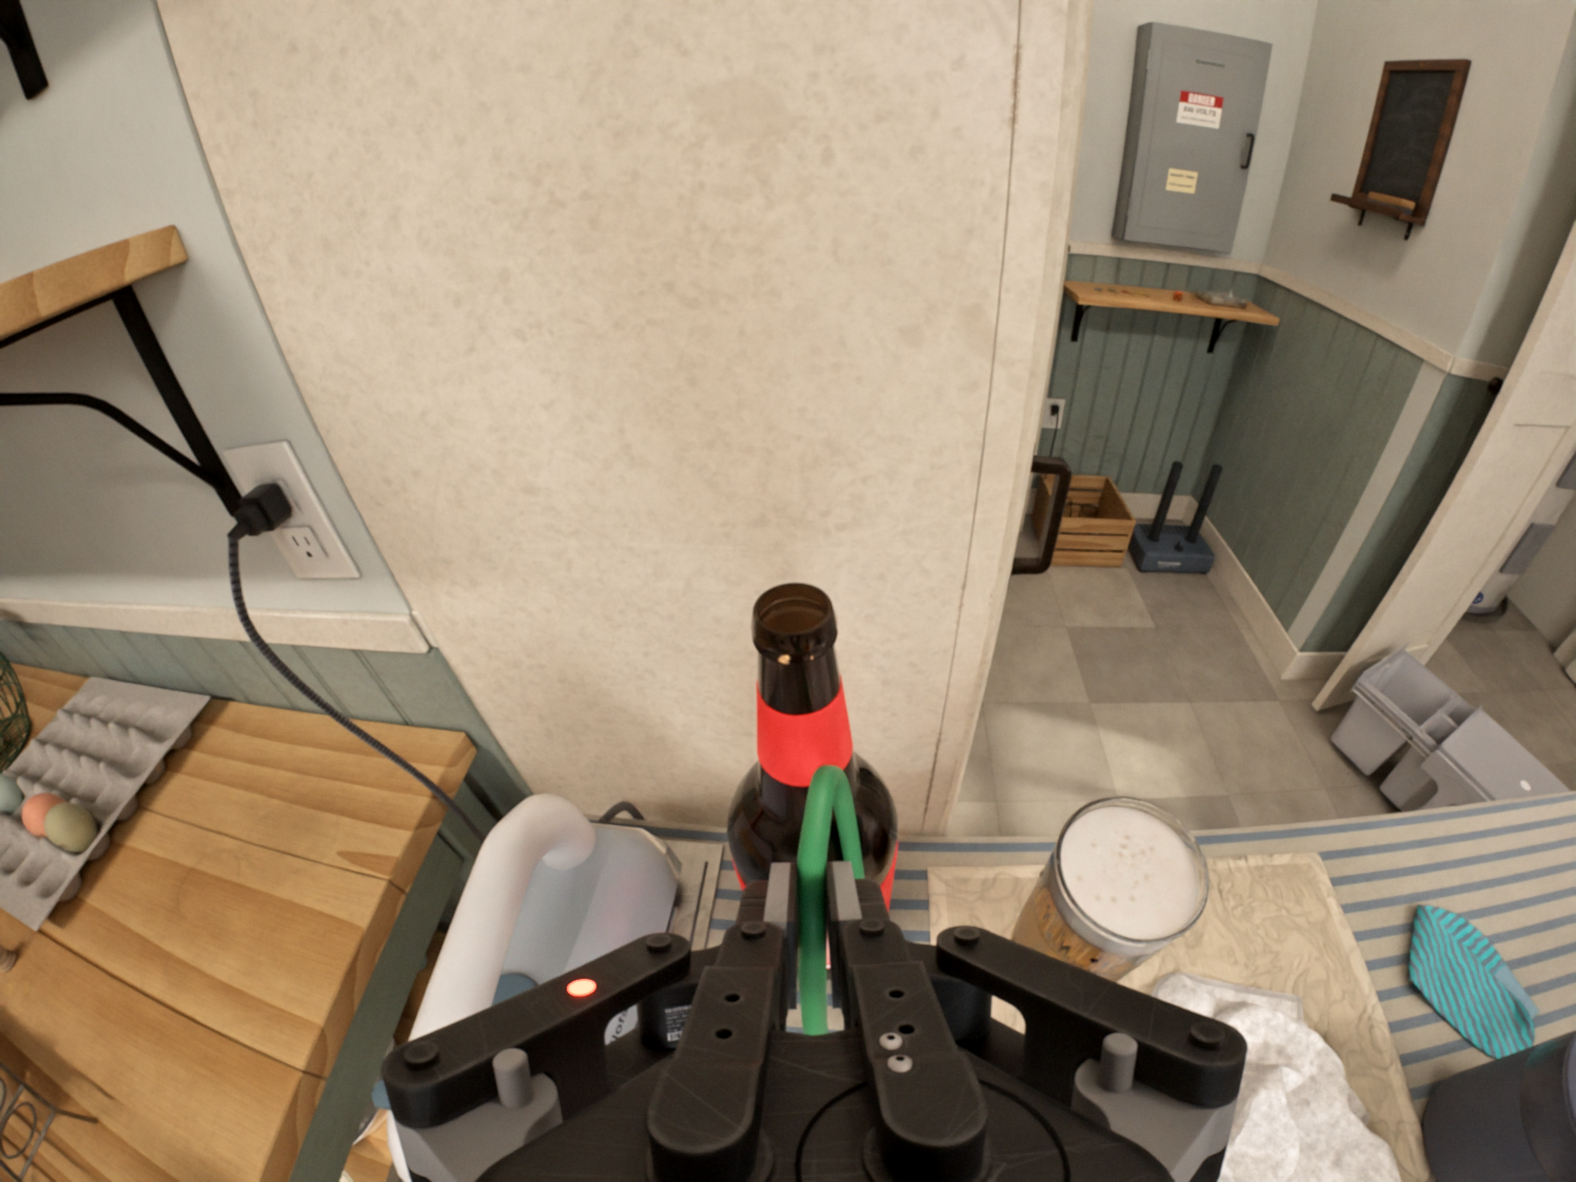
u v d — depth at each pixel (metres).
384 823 0.434
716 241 0.242
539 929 0.301
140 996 0.298
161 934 0.338
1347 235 1.176
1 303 0.147
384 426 0.311
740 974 0.090
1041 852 0.404
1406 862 0.353
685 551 0.358
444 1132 0.061
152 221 0.222
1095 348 1.831
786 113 0.206
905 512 0.328
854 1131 0.061
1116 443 2.045
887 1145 0.054
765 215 0.234
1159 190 1.406
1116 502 2.004
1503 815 0.362
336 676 0.481
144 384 0.290
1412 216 0.957
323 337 0.274
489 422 0.307
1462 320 0.880
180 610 0.435
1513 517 1.065
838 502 0.327
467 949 0.232
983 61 0.186
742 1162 0.052
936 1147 0.050
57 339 0.264
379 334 0.274
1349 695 1.436
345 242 0.241
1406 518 1.179
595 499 0.337
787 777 0.228
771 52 0.190
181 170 0.206
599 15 0.181
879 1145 0.057
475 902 0.247
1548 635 1.561
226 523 0.368
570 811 0.322
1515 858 0.332
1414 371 1.034
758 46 0.189
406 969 0.445
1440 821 0.371
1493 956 0.283
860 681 0.421
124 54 0.163
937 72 0.191
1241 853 0.383
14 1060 0.236
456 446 0.318
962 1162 0.050
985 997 0.102
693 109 0.206
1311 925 0.333
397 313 0.266
